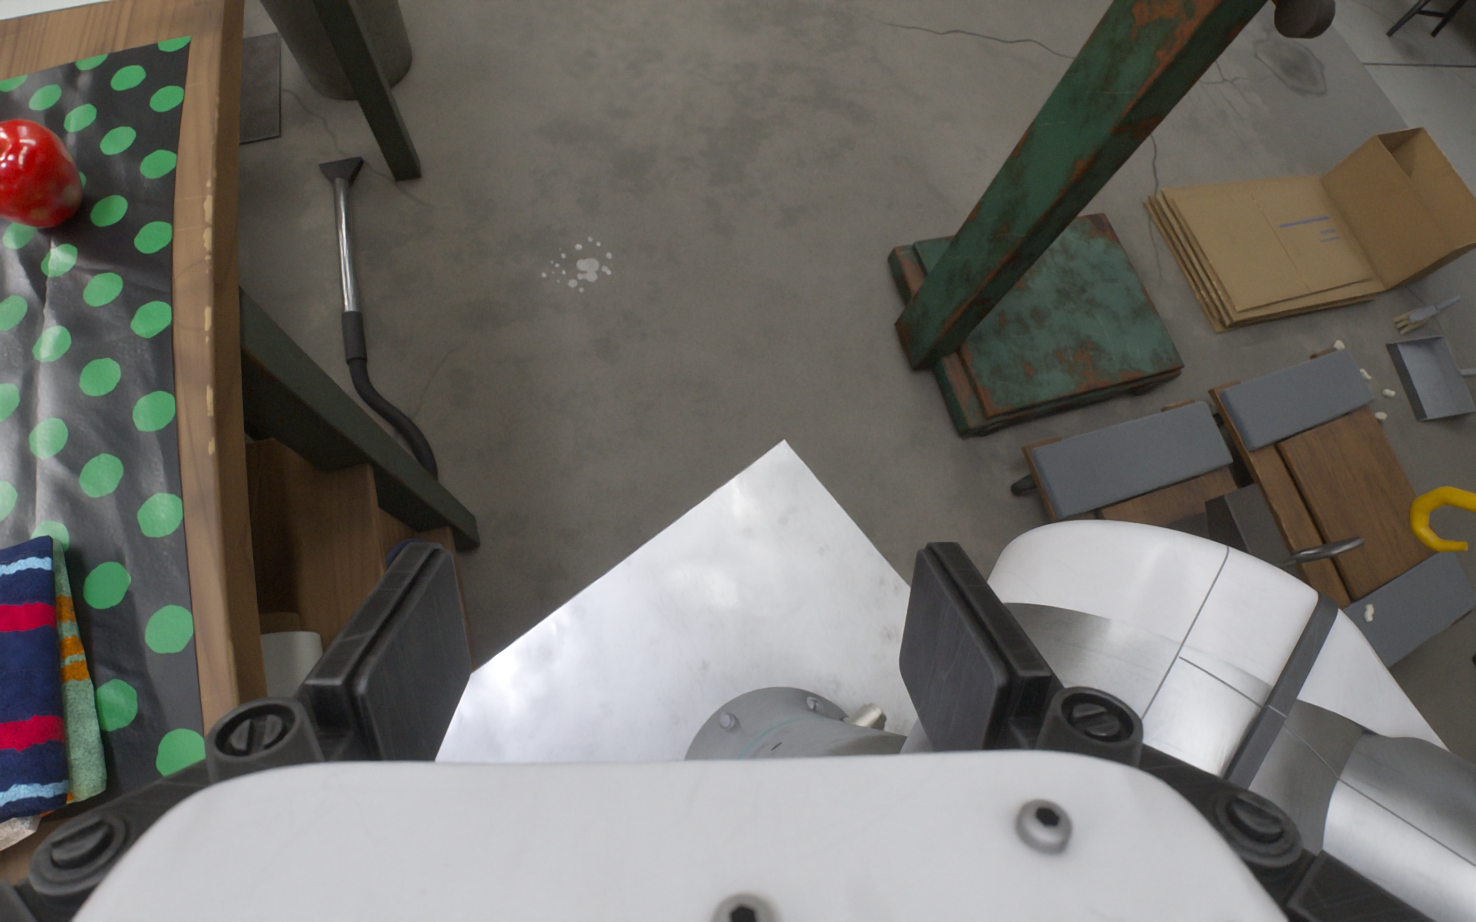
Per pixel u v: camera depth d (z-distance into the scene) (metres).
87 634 0.351
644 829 0.052
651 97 1.642
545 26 1.682
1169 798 0.056
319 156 1.467
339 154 1.475
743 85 1.694
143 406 0.399
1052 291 1.477
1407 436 1.625
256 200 1.409
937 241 1.479
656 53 1.695
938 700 0.112
